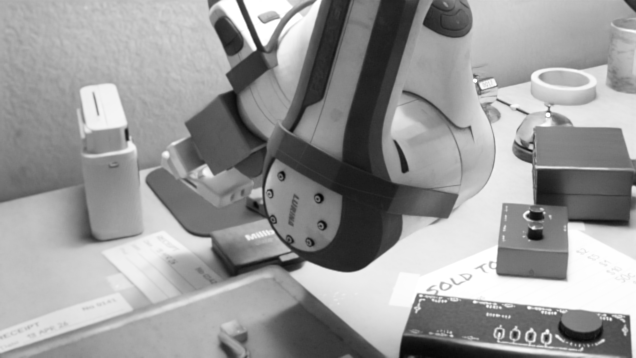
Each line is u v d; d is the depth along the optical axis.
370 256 0.541
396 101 0.522
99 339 0.557
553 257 0.808
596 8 1.392
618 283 0.813
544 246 0.813
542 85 1.243
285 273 0.646
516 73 1.332
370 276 0.812
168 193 0.937
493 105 1.231
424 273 0.820
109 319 0.577
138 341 0.559
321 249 0.534
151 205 0.919
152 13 0.964
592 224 0.920
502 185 0.999
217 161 0.711
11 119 0.902
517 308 0.714
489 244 0.875
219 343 0.563
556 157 0.921
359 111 0.510
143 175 0.984
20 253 0.811
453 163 0.591
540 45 1.344
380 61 0.501
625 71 1.286
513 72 1.328
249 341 0.568
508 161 1.060
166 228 0.875
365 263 0.547
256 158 0.712
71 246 0.830
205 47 1.017
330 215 0.523
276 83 0.638
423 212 0.567
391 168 0.536
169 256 0.821
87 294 0.756
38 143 0.929
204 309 0.598
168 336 0.566
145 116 0.998
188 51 1.006
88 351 0.544
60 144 0.945
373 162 0.520
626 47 1.273
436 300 0.721
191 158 0.719
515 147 1.072
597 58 1.431
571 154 0.928
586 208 0.912
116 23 0.942
